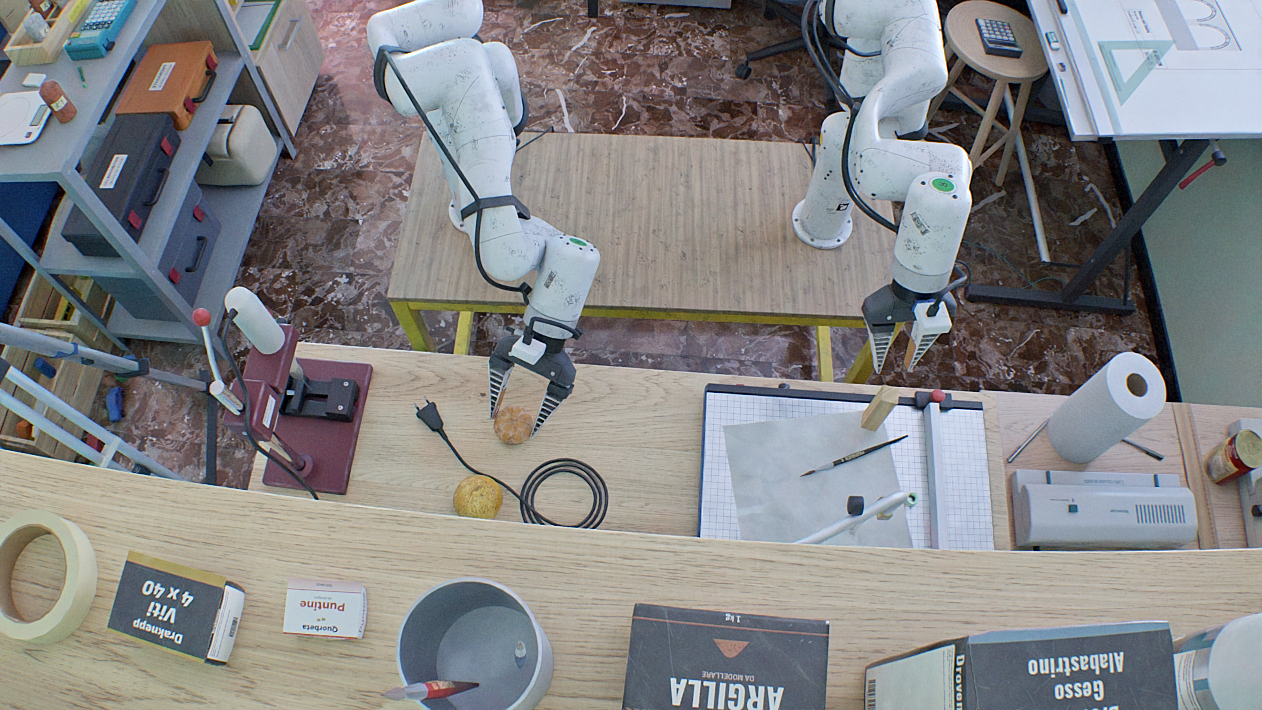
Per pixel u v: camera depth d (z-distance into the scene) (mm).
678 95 2756
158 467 1489
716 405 1224
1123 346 2308
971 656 348
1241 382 1859
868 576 542
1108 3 1760
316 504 567
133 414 2225
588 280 1117
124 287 2052
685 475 1217
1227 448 1315
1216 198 2001
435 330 2347
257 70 2338
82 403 2186
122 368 1716
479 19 1118
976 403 1219
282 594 536
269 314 1015
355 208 2549
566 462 1227
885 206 1652
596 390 1281
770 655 474
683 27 2916
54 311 2325
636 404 1270
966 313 2363
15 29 2066
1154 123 1575
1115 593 528
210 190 2449
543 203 1657
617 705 505
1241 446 1291
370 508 566
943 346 2313
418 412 1251
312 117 2736
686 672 471
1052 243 2481
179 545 550
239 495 569
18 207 2356
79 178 1543
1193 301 2116
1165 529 1262
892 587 538
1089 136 1615
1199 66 1606
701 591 539
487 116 1053
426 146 1731
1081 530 1271
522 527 560
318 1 3031
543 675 460
